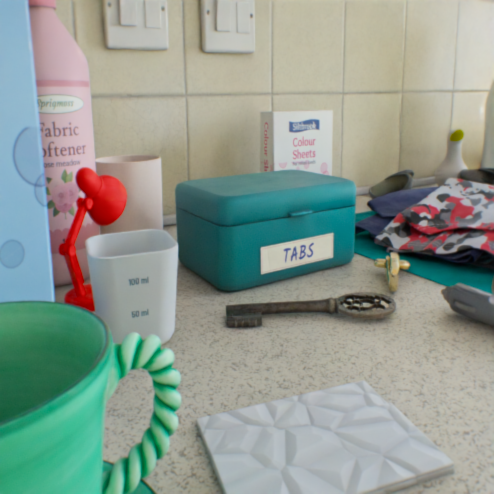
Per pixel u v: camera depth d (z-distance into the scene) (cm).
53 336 18.5
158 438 18.9
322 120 72.7
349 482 22.4
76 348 17.9
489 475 23.4
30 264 27.6
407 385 30.8
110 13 61.7
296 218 47.9
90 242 37.6
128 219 56.6
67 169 46.5
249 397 29.9
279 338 37.1
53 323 18.5
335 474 22.9
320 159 73.6
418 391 30.2
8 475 12.1
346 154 87.5
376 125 90.2
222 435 26.0
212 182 52.1
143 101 66.9
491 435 26.1
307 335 37.5
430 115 97.4
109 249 38.8
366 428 26.0
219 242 45.0
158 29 65.2
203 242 47.7
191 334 38.0
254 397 29.9
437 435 26.2
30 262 27.6
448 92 99.2
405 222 59.1
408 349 35.2
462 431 26.5
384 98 90.2
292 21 77.3
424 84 95.2
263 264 46.6
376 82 88.6
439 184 90.8
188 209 50.0
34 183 27.1
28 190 26.9
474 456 24.7
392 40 89.0
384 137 91.8
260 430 26.3
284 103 78.9
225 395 30.1
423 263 52.7
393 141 93.2
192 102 70.6
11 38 25.4
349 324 39.2
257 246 46.0
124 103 65.6
